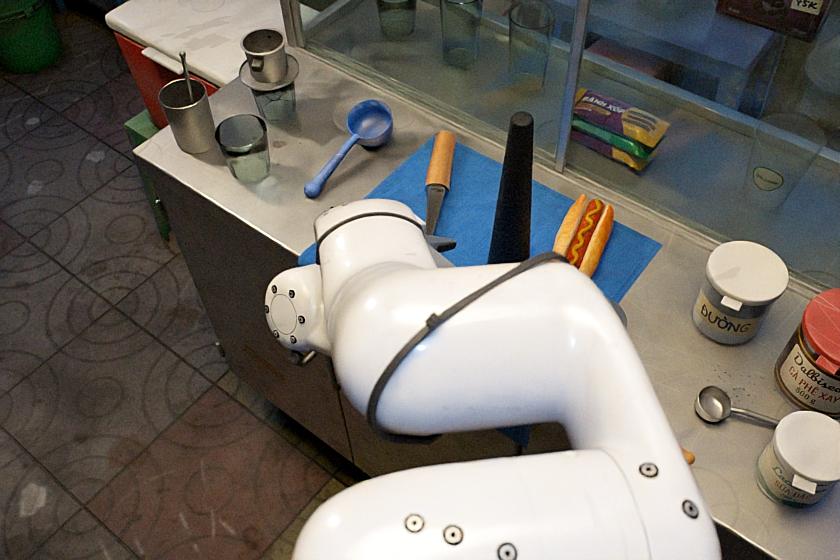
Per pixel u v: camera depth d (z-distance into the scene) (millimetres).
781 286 916
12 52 2679
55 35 2760
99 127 2576
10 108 2651
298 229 1136
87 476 1813
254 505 1757
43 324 2087
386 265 472
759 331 1002
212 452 1841
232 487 1785
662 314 1023
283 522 1731
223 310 1510
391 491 309
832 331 859
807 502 839
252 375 1679
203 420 1894
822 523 847
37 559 1697
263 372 1611
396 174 1198
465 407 372
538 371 370
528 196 942
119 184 2407
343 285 497
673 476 315
